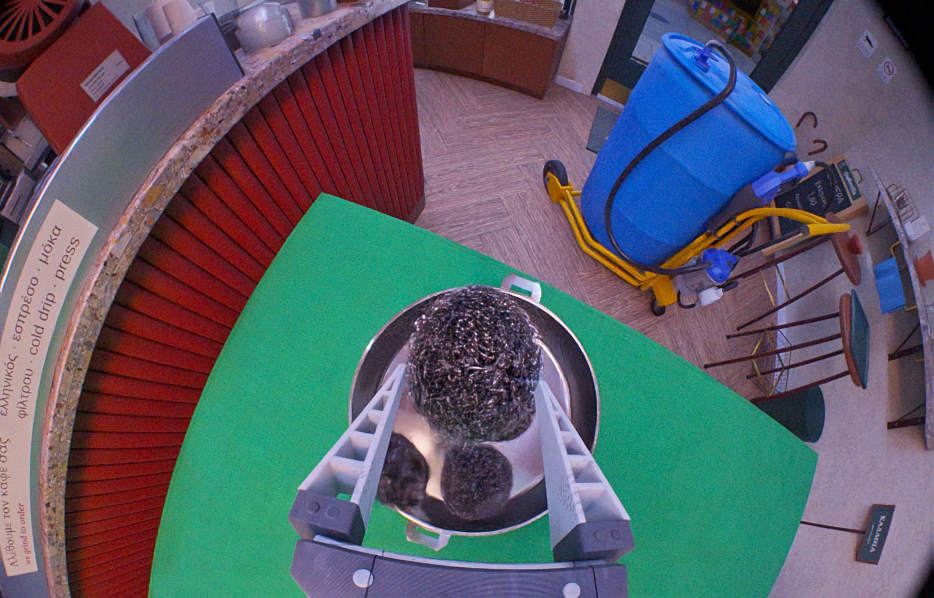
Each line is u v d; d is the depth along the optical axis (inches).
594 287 47.33
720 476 13.64
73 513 7.86
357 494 3.75
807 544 16.22
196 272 16.02
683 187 25.80
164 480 17.45
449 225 50.44
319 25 12.65
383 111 26.06
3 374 3.72
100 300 8.93
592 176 40.52
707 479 13.69
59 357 7.30
